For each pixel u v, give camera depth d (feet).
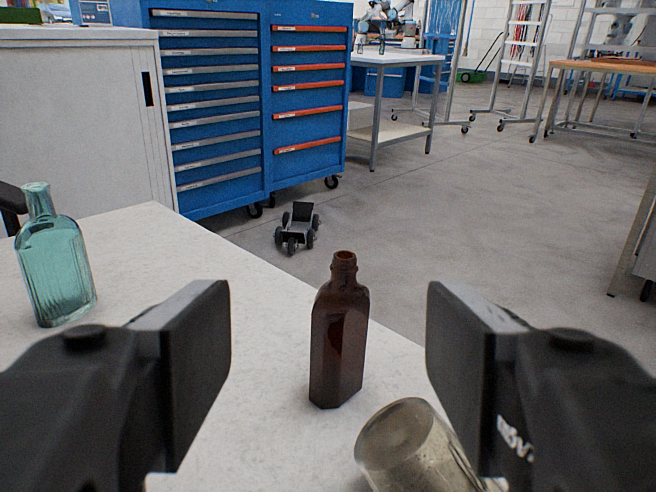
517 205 9.698
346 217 8.781
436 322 0.296
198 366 0.250
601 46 14.390
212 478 1.184
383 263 7.159
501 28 29.905
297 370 1.559
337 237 7.958
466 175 11.510
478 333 0.212
